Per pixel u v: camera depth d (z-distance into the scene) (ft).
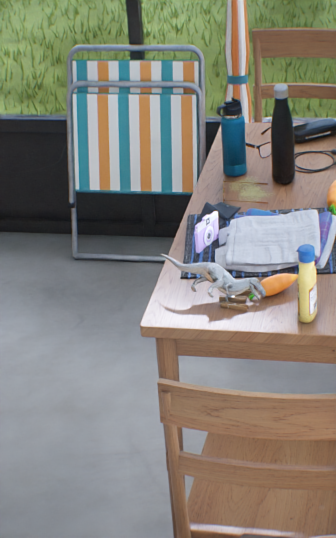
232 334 10.239
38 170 17.226
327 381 14.030
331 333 10.080
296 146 13.103
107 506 12.525
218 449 10.496
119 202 17.166
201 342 10.511
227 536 9.618
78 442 13.442
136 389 14.184
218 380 14.209
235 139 12.423
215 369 14.397
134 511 12.430
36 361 14.823
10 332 15.409
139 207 17.133
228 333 10.244
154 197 17.024
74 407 13.985
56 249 17.105
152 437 13.415
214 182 12.540
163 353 10.557
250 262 10.935
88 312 15.662
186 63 15.972
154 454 13.167
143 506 12.482
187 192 16.220
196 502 9.951
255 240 11.137
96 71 16.249
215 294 10.726
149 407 13.876
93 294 16.022
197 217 11.905
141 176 16.309
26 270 16.680
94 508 12.514
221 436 10.642
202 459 9.129
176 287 10.874
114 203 17.188
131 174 16.333
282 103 12.074
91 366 14.645
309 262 10.057
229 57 15.512
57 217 17.464
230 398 8.733
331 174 12.488
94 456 13.217
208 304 10.598
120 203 17.169
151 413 13.779
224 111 12.369
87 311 15.684
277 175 12.337
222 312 10.474
